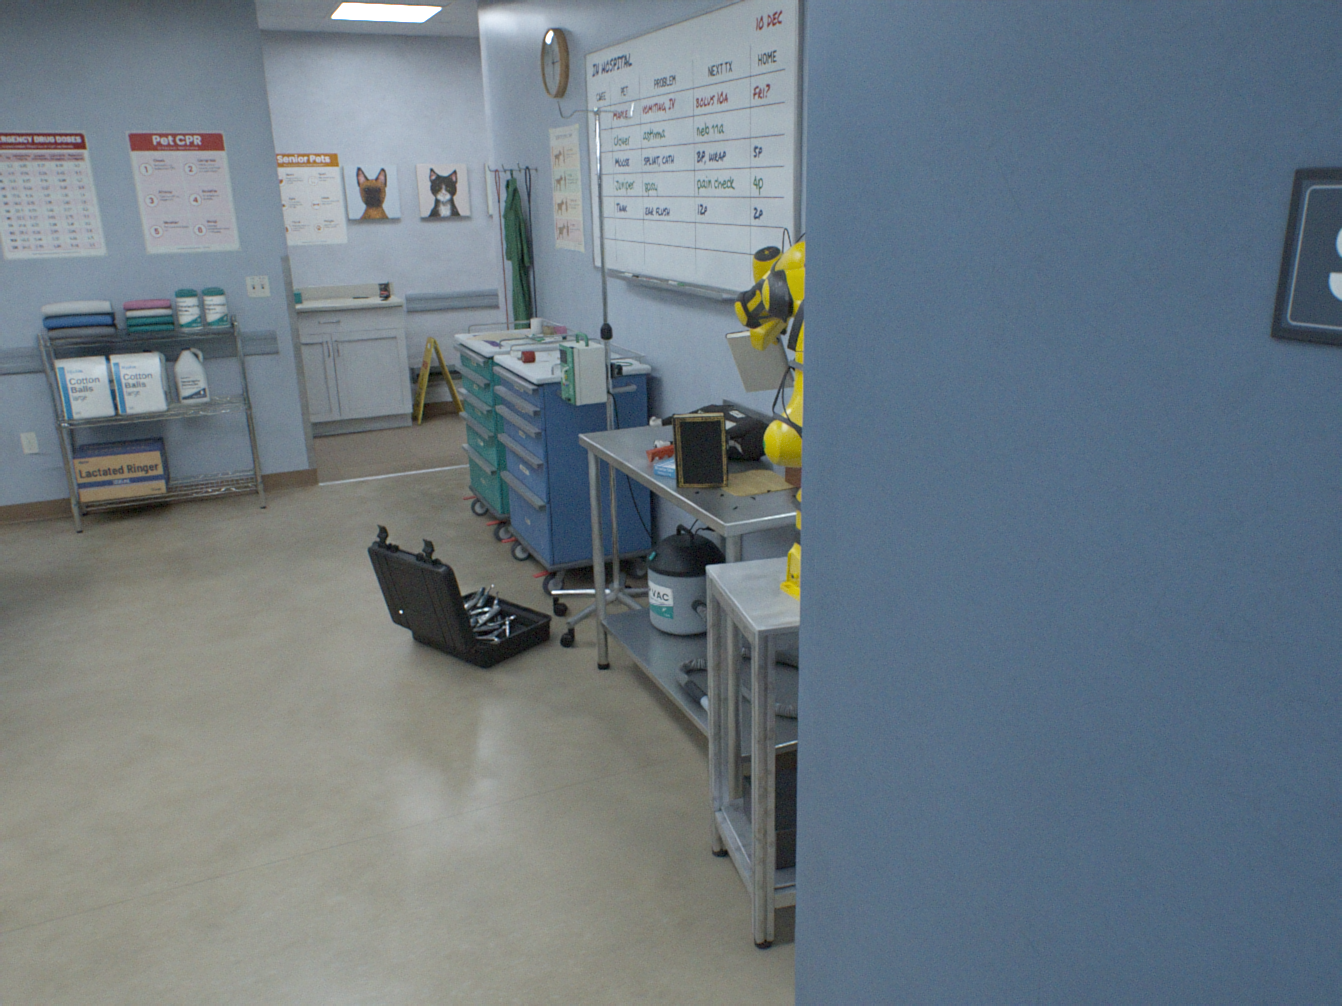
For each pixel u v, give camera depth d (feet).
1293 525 1.520
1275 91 1.453
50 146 17.185
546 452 13.765
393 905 8.362
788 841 7.841
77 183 17.464
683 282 12.870
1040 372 1.924
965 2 1.963
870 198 2.310
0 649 13.280
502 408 15.122
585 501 14.172
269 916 8.277
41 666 12.771
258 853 9.063
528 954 7.793
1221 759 1.691
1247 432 1.564
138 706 11.712
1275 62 1.447
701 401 13.040
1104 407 1.801
